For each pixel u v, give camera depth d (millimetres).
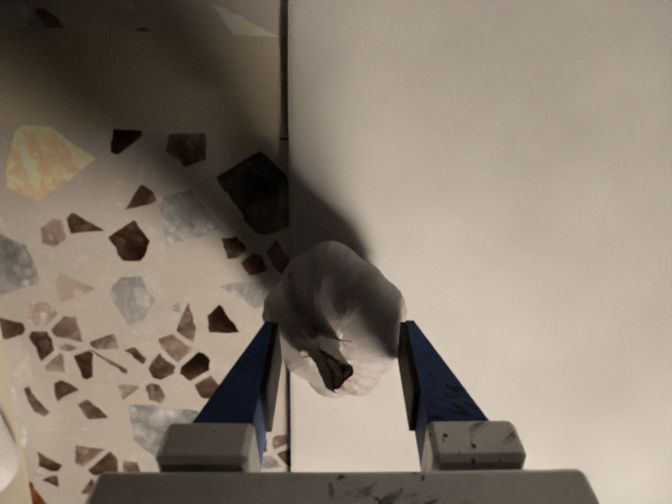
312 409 216
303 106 178
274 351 148
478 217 189
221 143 187
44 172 191
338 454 223
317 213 190
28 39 177
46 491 239
